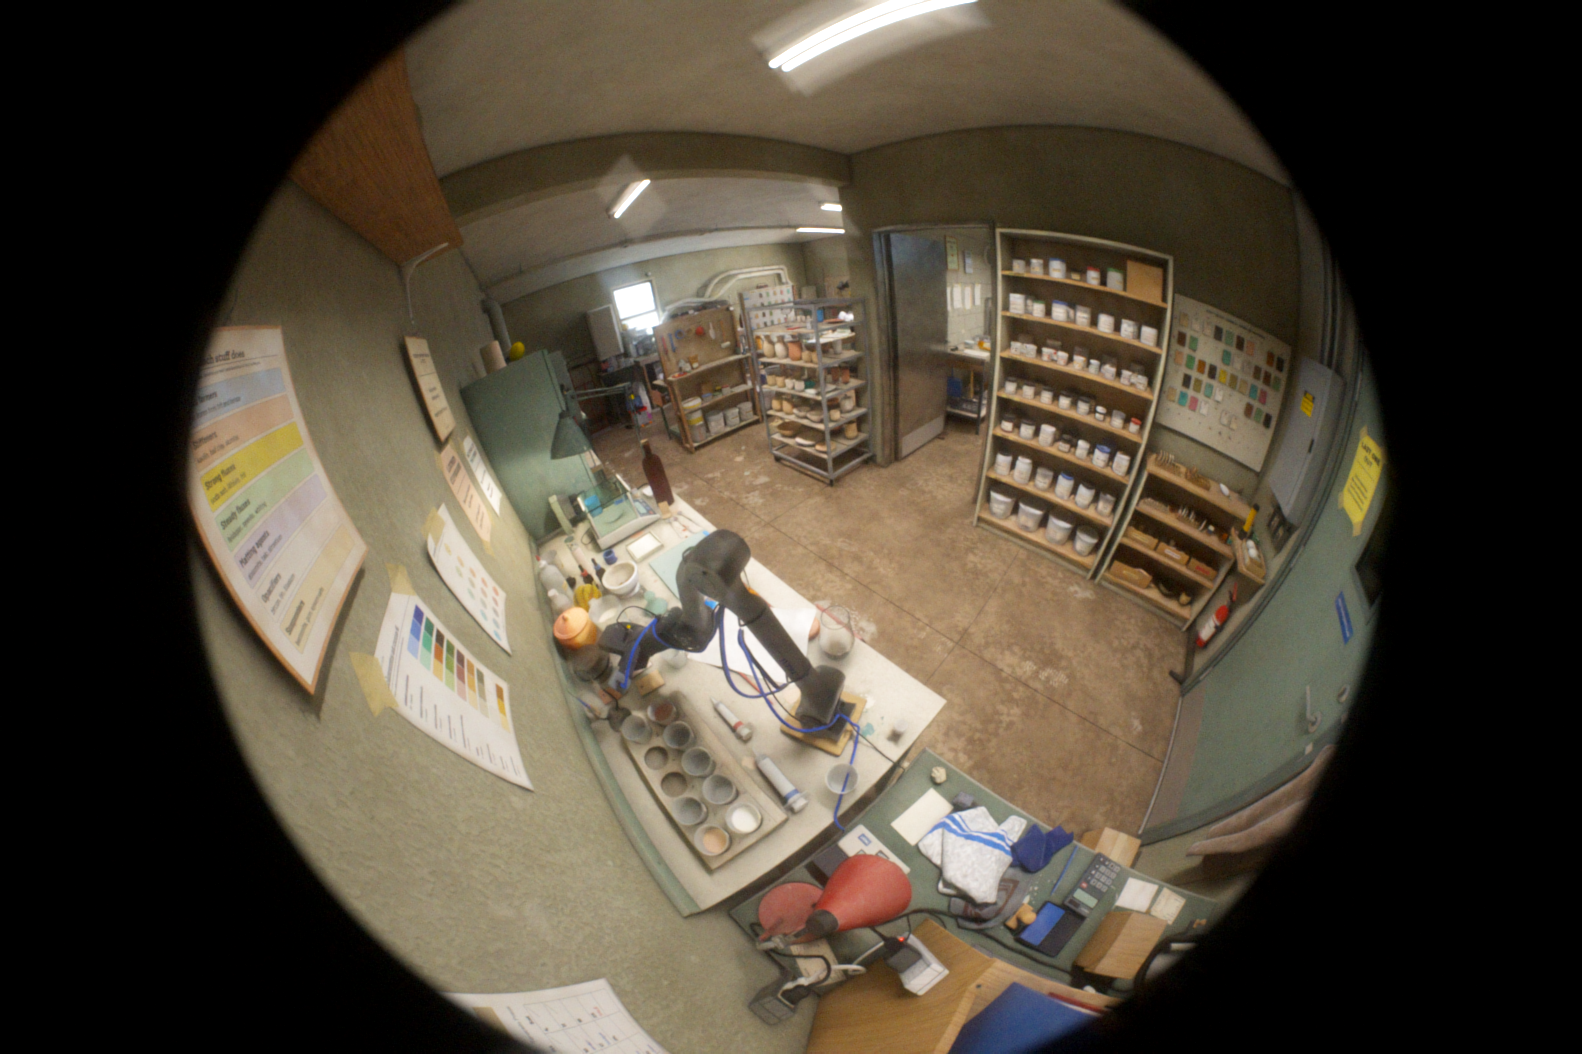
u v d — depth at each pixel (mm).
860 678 733
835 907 252
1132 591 1479
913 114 1038
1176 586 1256
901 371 2758
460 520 593
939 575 2059
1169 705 892
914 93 814
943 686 1472
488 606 548
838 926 226
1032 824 436
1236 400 706
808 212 3787
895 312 2463
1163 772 646
